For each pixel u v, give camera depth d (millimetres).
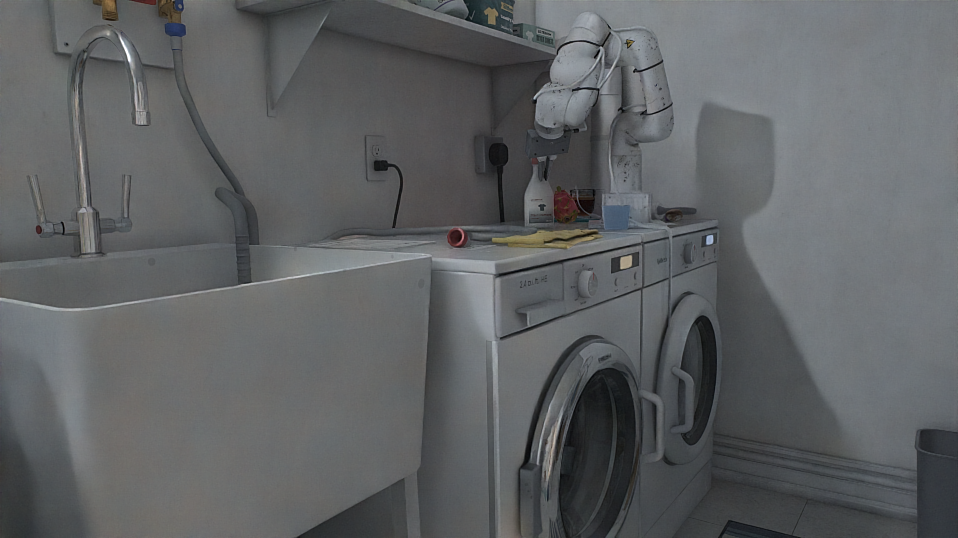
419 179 1963
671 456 1714
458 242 1294
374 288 948
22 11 1115
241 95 1462
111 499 675
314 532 1364
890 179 1887
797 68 1987
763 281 2106
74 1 1162
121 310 657
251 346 788
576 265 1265
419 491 1189
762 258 2100
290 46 1470
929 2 1793
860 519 1948
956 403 1858
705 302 1812
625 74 2282
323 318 875
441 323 1119
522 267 1111
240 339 774
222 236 1443
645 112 1714
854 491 2012
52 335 645
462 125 2120
